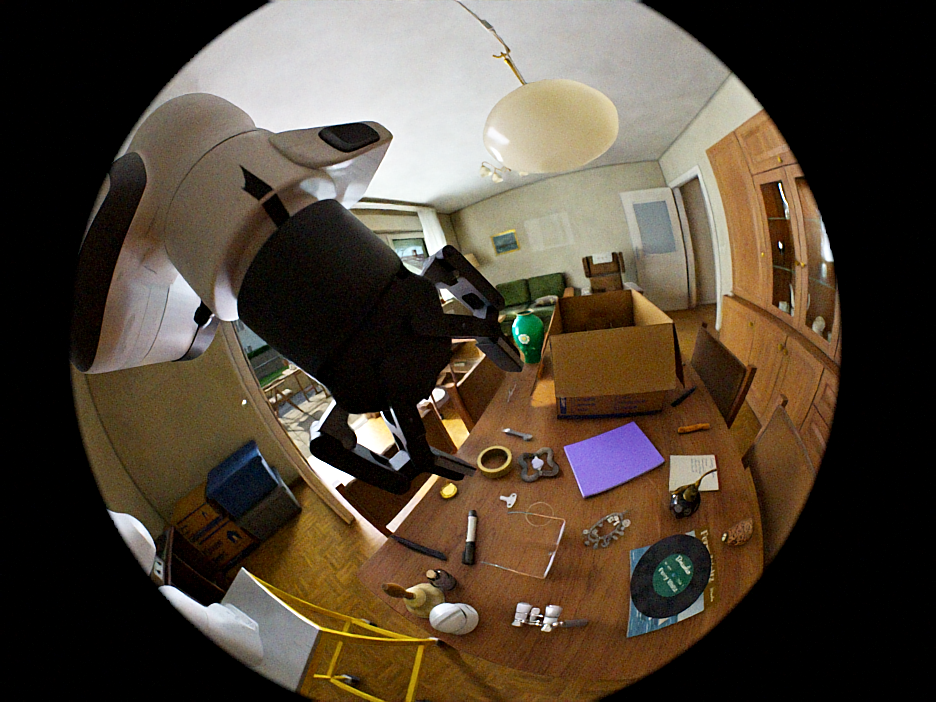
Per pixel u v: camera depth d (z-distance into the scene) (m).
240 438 1.131
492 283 4.226
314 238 0.060
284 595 0.206
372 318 0.098
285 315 0.061
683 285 2.158
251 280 0.052
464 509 0.429
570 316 0.897
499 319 2.389
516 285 3.795
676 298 2.307
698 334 0.530
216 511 0.560
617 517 0.263
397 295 0.106
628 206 2.248
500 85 0.773
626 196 2.191
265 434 1.339
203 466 0.752
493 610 0.176
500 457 0.564
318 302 0.064
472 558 0.290
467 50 0.441
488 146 0.312
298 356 0.071
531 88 0.165
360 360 0.094
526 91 0.171
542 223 3.266
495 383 1.007
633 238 2.422
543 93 0.162
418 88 0.725
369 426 2.266
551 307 3.046
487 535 0.346
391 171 1.761
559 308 0.885
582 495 0.356
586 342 0.489
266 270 0.053
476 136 1.464
